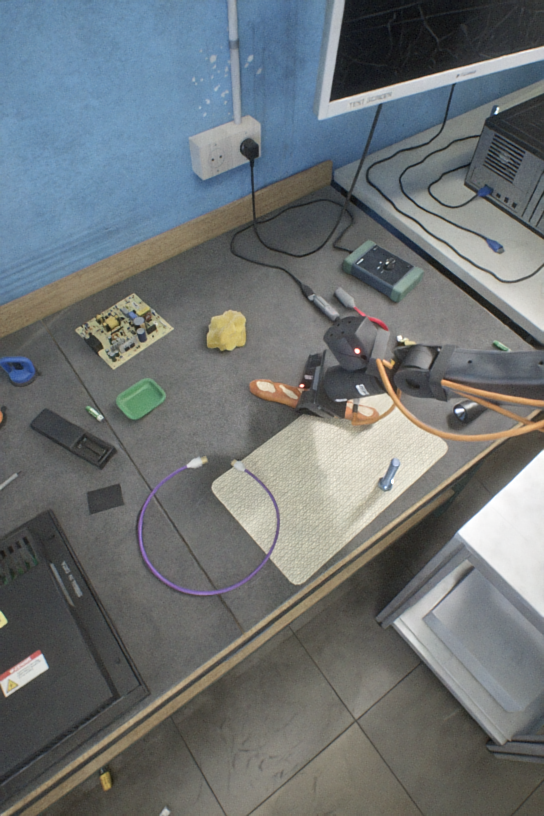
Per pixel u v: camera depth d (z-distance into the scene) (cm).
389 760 134.0
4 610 71.5
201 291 113.0
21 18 72.6
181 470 89.6
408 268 112.4
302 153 124.6
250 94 104.5
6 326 105.5
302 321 108.6
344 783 131.3
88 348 104.5
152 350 104.3
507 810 128.0
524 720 125.9
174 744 135.6
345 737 136.8
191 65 92.8
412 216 124.0
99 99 87.4
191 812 127.7
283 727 137.9
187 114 99.3
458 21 66.7
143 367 102.1
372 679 144.3
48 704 65.4
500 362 66.6
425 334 107.0
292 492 88.0
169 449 92.5
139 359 103.1
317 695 142.1
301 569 81.1
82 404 97.4
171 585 79.4
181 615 77.7
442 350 72.1
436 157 137.2
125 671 71.6
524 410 97.4
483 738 136.6
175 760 133.7
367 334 75.4
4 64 75.4
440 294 113.1
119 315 108.9
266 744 135.8
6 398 98.1
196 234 119.2
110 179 99.3
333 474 89.8
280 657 147.2
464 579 134.4
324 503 87.0
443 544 164.9
